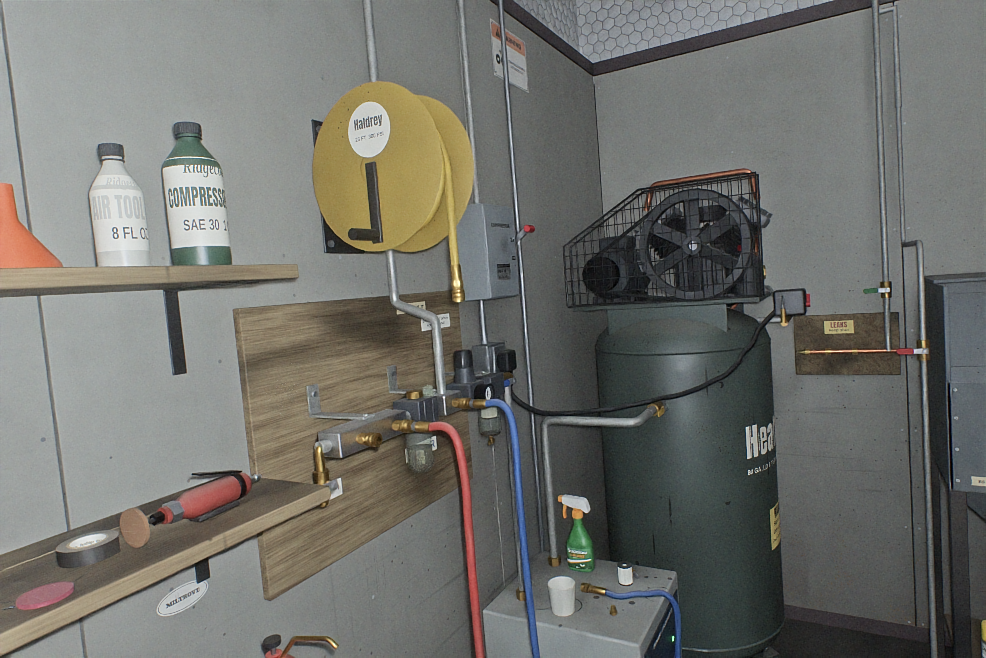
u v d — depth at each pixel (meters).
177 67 1.026
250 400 1.104
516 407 2.039
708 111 2.596
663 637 1.646
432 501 1.574
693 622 2.025
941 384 1.810
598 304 2.139
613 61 2.768
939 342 1.814
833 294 2.437
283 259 1.207
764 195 2.523
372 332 1.398
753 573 2.021
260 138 1.170
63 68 0.874
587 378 2.613
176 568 0.742
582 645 1.544
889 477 2.405
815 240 2.450
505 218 1.807
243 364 1.099
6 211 0.690
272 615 1.152
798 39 2.411
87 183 0.896
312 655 1.233
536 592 1.757
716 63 2.563
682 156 2.665
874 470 2.428
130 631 0.925
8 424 0.800
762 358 2.030
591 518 2.592
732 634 2.013
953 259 2.240
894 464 2.393
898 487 2.394
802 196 2.457
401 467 1.470
